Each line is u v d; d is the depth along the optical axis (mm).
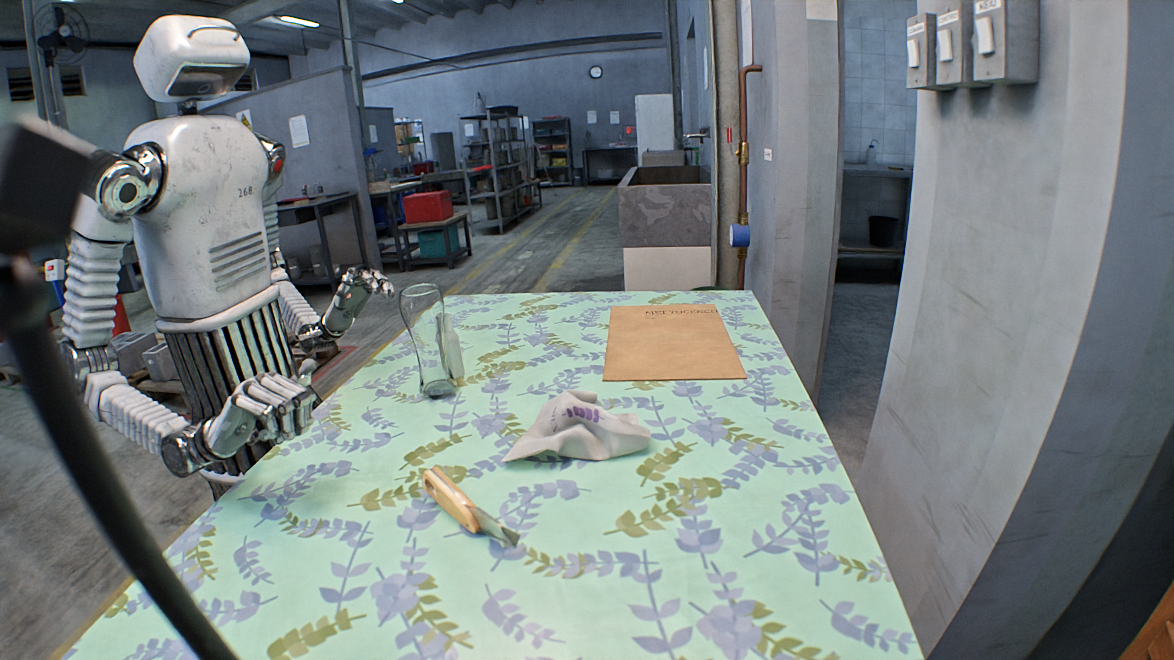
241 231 813
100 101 6523
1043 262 352
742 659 374
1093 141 267
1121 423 323
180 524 1521
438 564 513
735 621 413
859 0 2945
